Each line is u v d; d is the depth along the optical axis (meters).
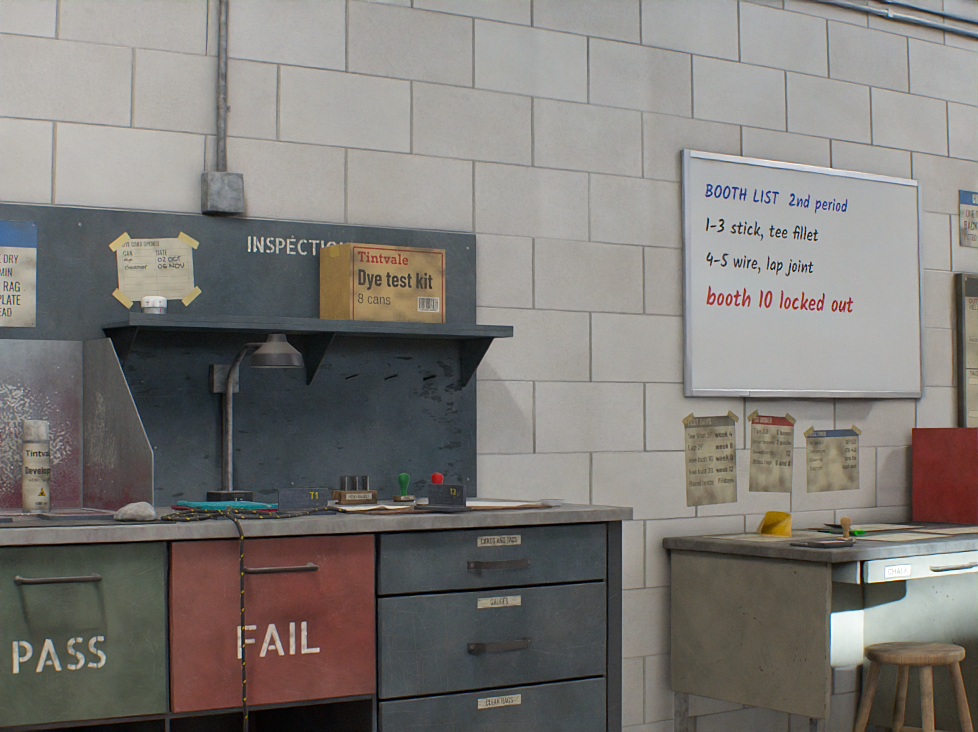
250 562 3.427
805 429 5.288
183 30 4.103
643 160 4.934
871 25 5.523
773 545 4.557
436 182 4.519
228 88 4.172
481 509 3.835
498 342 4.622
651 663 4.908
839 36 5.430
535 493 4.681
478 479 4.574
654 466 4.928
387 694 3.604
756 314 5.161
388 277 4.213
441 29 4.538
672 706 4.951
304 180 4.290
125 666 3.263
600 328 4.825
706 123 5.079
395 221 4.443
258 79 4.220
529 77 4.704
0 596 3.122
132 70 4.028
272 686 3.447
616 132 4.877
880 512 5.482
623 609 4.851
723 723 5.066
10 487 3.801
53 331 3.873
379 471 4.368
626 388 4.875
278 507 3.678
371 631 3.585
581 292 4.789
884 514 5.493
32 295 3.842
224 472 4.117
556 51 4.760
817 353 5.310
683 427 4.995
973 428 5.306
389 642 3.610
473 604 3.736
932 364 5.648
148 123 4.046
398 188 4.451
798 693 4.452
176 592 3.331
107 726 3.595
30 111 3.873
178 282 4.056
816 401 5.319
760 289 5.173
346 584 3.554
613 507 3.973
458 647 3.711
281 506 3.678
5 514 3.630
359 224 4.382
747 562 4.633
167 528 3.305
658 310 4.951
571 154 4.780
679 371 4.991
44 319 3.861
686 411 5.003
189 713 3.357
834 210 5.372
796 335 5.258
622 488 4.858
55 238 3.880
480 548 3.750
